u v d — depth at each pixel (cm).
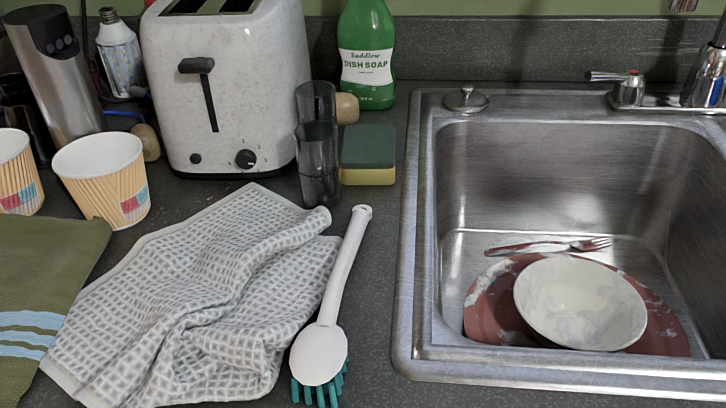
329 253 53.0
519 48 82.9
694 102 74.6
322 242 54.8
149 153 68.3
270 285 49.6
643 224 81.9
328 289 45.3
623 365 43.0
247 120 60.8
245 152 62.2
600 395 41.3
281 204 61.6
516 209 83.7
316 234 55.7
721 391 40.7
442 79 87.2
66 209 62.9
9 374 43.5
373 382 42.9
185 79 58.2
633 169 77.9
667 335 66.4
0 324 47.0
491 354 44.3
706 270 68.3
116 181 55.4
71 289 50.1
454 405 41.0
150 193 64.9
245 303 47.8
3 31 70.3
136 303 49.7
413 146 70.6
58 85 56.2
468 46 83.5
